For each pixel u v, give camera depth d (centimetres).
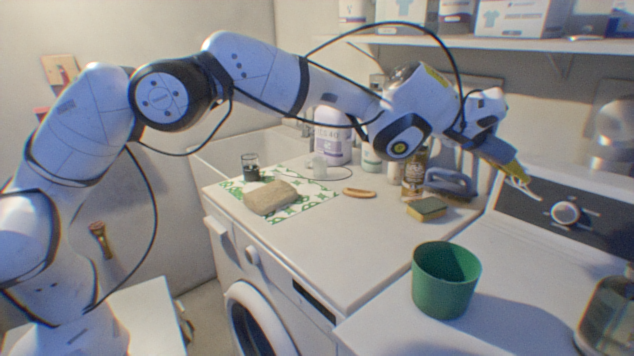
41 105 123.8
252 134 184.3
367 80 138.2
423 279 58.0
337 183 111.2
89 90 47.9
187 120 47.1
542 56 89.4
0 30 110.7
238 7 159.5
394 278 72.0
